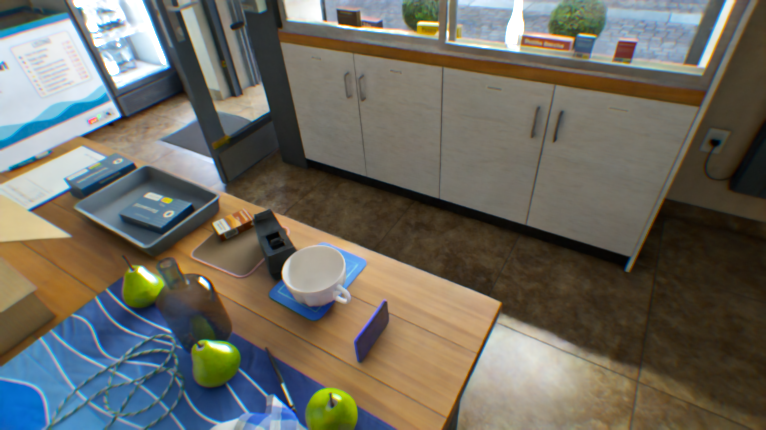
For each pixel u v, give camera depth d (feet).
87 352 2.529
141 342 2.536
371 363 2.354
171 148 10.180
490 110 5.978
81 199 3.751
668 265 6.420
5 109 9.146
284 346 2.474
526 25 15.353
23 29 9.009
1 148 9.286
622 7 16.215
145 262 3.091
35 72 9.405
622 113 5.086
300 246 3.112
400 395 2.203
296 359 2.403
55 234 2.650
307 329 2.554
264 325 2.596
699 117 4.691
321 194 8.375
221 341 2.325
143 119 11.510
